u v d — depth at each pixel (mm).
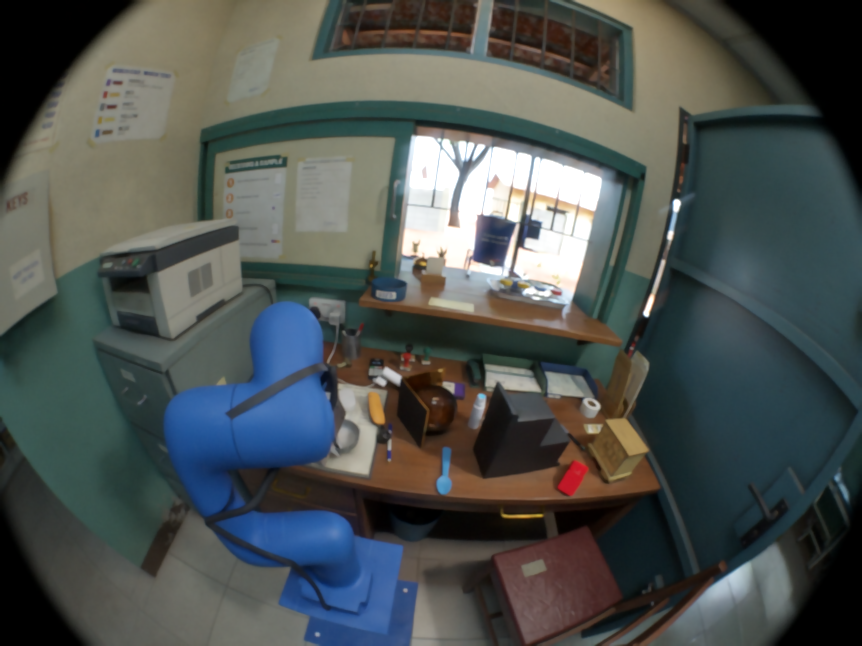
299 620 699
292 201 858
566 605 553
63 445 307
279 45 534
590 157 710
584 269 1090
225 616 584
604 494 630
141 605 382
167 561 667
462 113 685
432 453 732
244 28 438
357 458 663
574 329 899
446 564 1060
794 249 255
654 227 829
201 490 191
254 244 936
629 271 933
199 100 591
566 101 648
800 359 261
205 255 609
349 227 906
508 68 609
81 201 294
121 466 579
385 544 526
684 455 668
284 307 259
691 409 691
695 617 520
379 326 1121
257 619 636
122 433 614
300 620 700
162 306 491
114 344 469
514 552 740
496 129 705
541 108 678
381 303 876
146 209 607
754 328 444
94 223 384
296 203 862
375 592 421
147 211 616
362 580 389
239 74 580
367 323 1118
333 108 679
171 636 348
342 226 904
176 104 490
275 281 997
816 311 202
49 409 268
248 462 199
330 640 647
